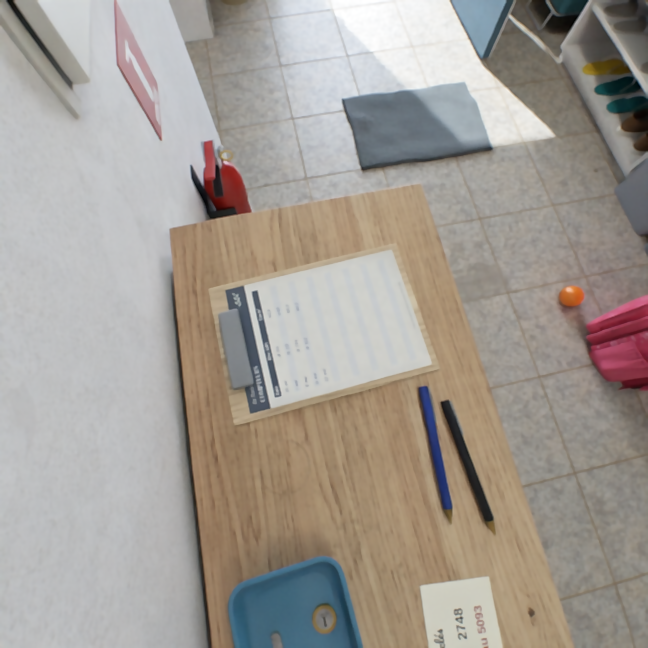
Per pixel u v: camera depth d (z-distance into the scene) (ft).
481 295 4.351
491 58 5.473
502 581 1.099
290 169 4.840
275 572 1.030
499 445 1.213
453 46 5.536
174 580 1.001
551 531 3.625
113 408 0.879
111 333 0.940
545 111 5.185
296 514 1.147
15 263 0.656
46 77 0.856
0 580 0.503
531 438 3.883
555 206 4.724
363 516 1.148
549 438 3.885
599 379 4.074
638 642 3.345
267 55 5.439
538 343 4.187
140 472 0.942
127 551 0.816
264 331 1.304
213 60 5.400
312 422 1.229
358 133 4.947
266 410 1.229
